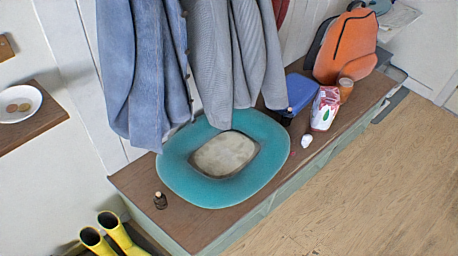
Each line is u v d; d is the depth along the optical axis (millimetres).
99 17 668
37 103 681
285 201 1682
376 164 1841
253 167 1200
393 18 1735
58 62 762
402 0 1901
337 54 1402
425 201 1699
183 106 908
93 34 781
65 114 690
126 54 685
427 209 1669
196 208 1162
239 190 1128
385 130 1998
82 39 768
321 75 1522
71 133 963
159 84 777
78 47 775
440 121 2066
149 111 831
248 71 922
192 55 887
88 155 1082
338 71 1470
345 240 1557
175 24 726
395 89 2109
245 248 1519
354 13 1329
